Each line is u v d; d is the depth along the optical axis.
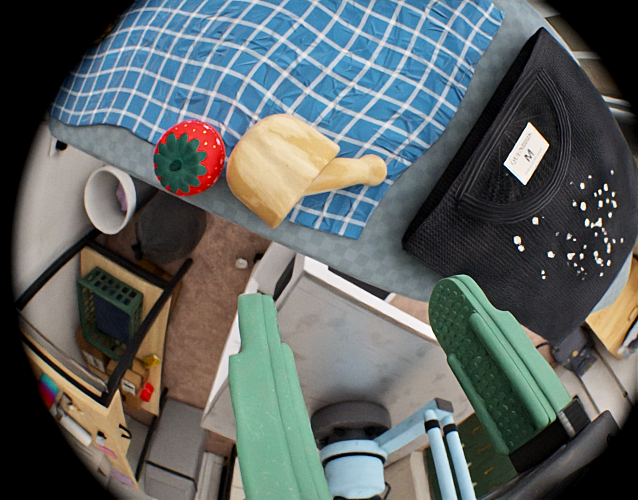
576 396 1.497
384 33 0.201
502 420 0.078
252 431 0.054
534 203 0.223
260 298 0.088
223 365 0.710
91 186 0.807
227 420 0.538
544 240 0.243
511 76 0.191
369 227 0.290
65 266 0.872
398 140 0.250
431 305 0.124
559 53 0.161
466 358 0.100
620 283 0.350
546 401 0.064
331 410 0.491
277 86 0.224
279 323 0.410
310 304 0.396
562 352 1.564
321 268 0.420
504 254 0.250
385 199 0.278
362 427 0.474
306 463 0.050
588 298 0.284
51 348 0.544
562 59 0.163
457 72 0.218
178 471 1.316
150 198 1.051
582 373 1.456
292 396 0.064
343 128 0.244
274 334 0.078
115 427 0.618
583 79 0.170
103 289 0.955
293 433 0.056
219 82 0.215
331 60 0.213
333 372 0.462
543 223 0.236
